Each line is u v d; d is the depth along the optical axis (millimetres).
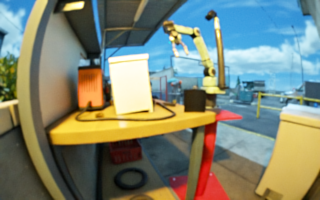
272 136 1770
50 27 210
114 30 1860
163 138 2292
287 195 343
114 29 1856
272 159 593
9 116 91
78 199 267
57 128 251
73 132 249
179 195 877
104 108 615
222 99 9788
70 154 448
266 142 1603
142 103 490
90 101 491
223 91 661
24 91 127
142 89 483
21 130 134
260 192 609
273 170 559
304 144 350
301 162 338
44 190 147
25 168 109
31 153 137
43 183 159
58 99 358
